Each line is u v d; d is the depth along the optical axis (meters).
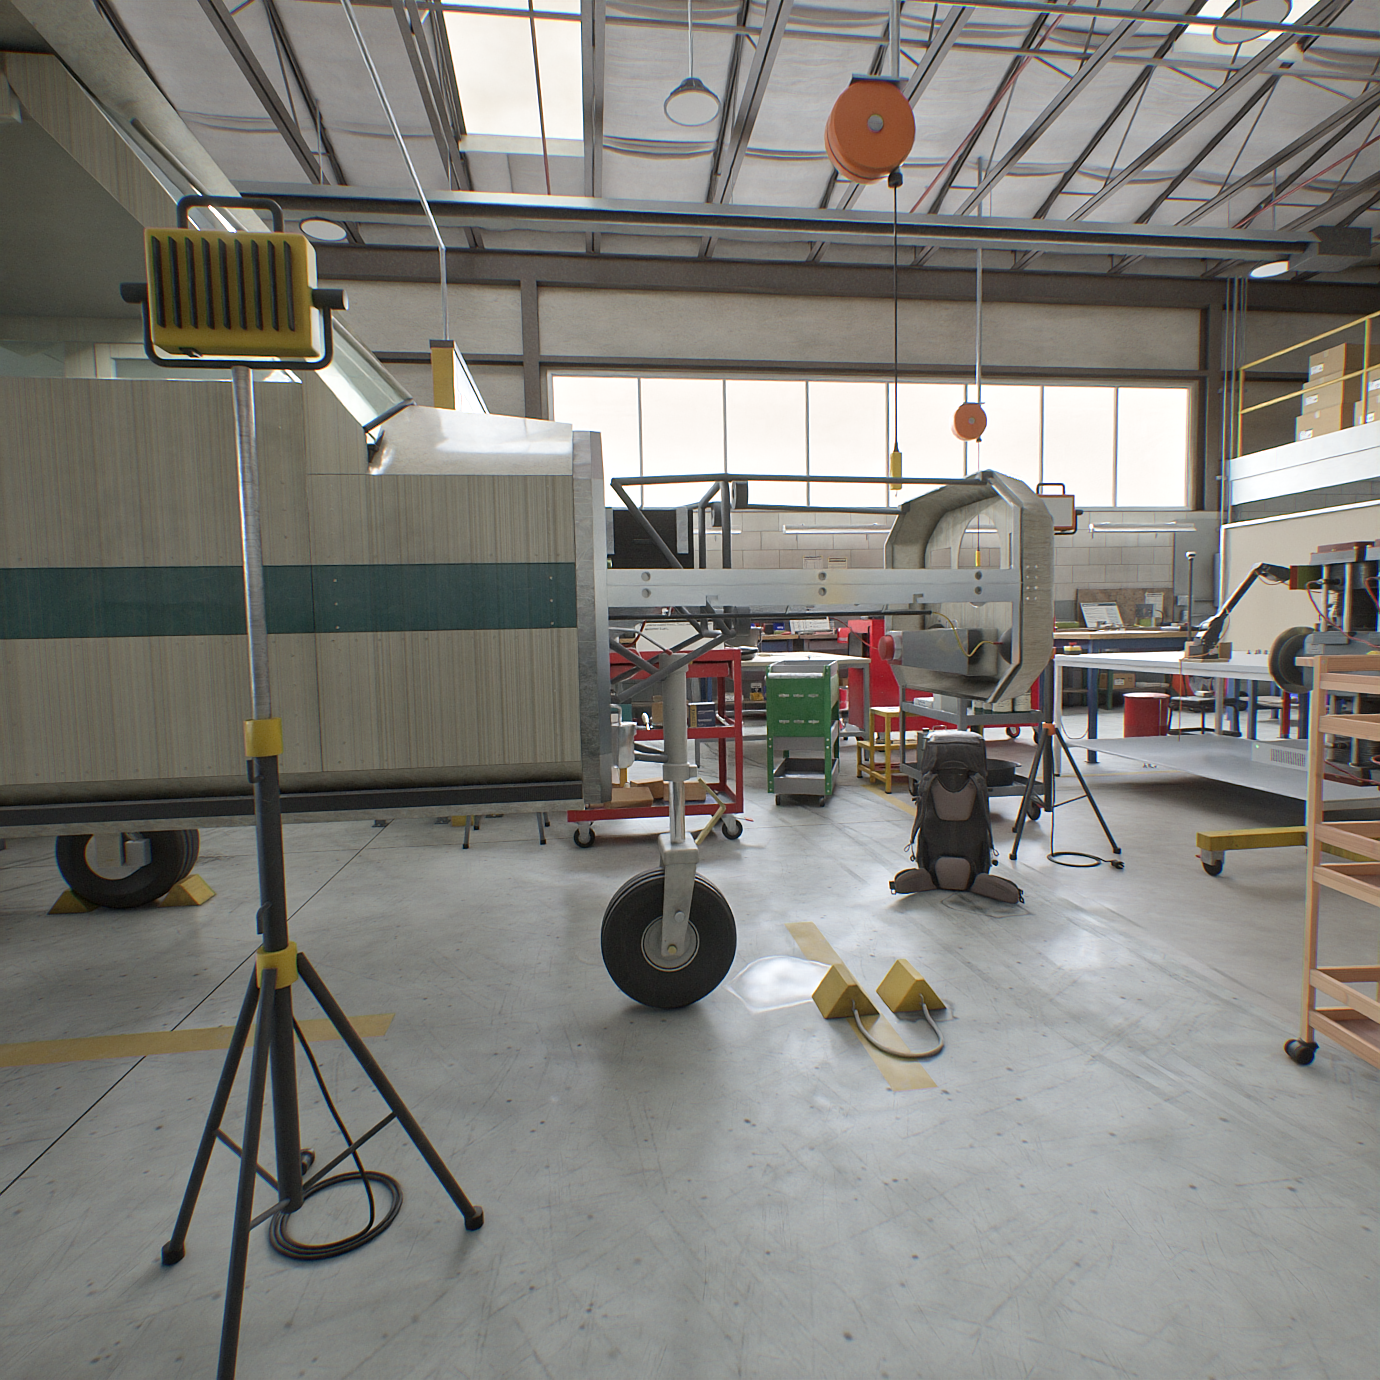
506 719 1.505
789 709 4.425
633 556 2.020
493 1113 1.678
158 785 1.451
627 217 6.773
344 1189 1.457
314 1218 1.386
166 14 5.941
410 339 8.365
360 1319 1.180
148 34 6.097
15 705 1.394
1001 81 6.903
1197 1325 1.141
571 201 6.607
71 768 1.413
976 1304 1.184
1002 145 7.524
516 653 1.500
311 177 6.916
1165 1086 1.725
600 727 1.556
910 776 4.645
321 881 3.286
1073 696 9.450
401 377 8.379
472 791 1.531
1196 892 2.938
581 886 3.153
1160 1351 1.102
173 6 5.882
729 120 7.161
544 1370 1.092
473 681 1.493
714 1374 1.081
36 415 1.368
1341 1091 1.694
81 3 1.302
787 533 8.568
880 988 2.186
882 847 3.615
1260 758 4.258
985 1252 1.281
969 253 9.078
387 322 8.324
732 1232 1.334
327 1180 1.473
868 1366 1.088
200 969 2.438
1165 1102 1.668
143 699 1.421
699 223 6.865
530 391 8.413
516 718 1.508
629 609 2.046
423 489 1.458
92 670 1.407
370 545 1.453
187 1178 1.496
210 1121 1.230
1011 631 1.944
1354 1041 1.677
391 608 1.465
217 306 1.066
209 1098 1.754
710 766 5.816
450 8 5.163
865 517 8.975
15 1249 1.330
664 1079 1.791
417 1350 1.127
